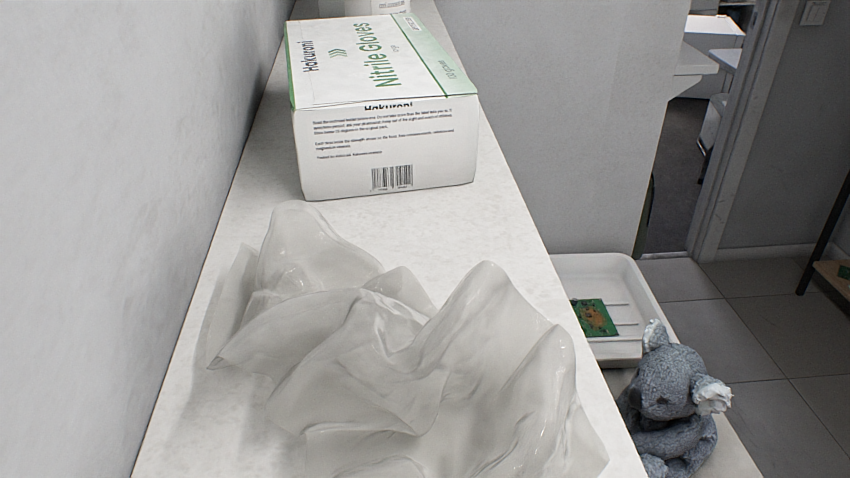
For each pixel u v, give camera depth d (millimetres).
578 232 1236
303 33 498
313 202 400
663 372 765
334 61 437
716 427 900
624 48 1024
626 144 1130
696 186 3315
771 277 2642
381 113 374
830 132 2416
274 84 586
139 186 259
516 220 379
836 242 2728
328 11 738
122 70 248
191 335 295
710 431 830
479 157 452
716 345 2300
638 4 983
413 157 396
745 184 2524
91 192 215
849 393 2097
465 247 355
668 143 3768
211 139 379
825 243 2378
